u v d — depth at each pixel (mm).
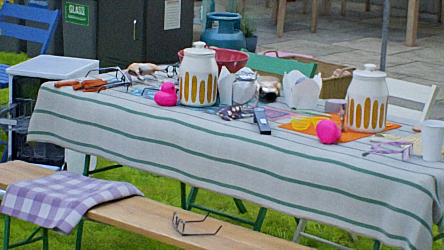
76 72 6253
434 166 4219
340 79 7634
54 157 6318
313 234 5816
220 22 8297
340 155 4277
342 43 10888
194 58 4858
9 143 6342
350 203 4215
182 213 4597
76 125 5043
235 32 8423
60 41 9400
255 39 10158
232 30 8319
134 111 4834
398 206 4082
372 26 11853
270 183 4425
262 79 5144
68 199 4648
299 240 5527
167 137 4712
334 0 13417
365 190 4169
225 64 5037
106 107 4922
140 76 5211
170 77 5414
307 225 5967
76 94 5045
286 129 4627
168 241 4347
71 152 6306
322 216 4297
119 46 8471
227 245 4280
